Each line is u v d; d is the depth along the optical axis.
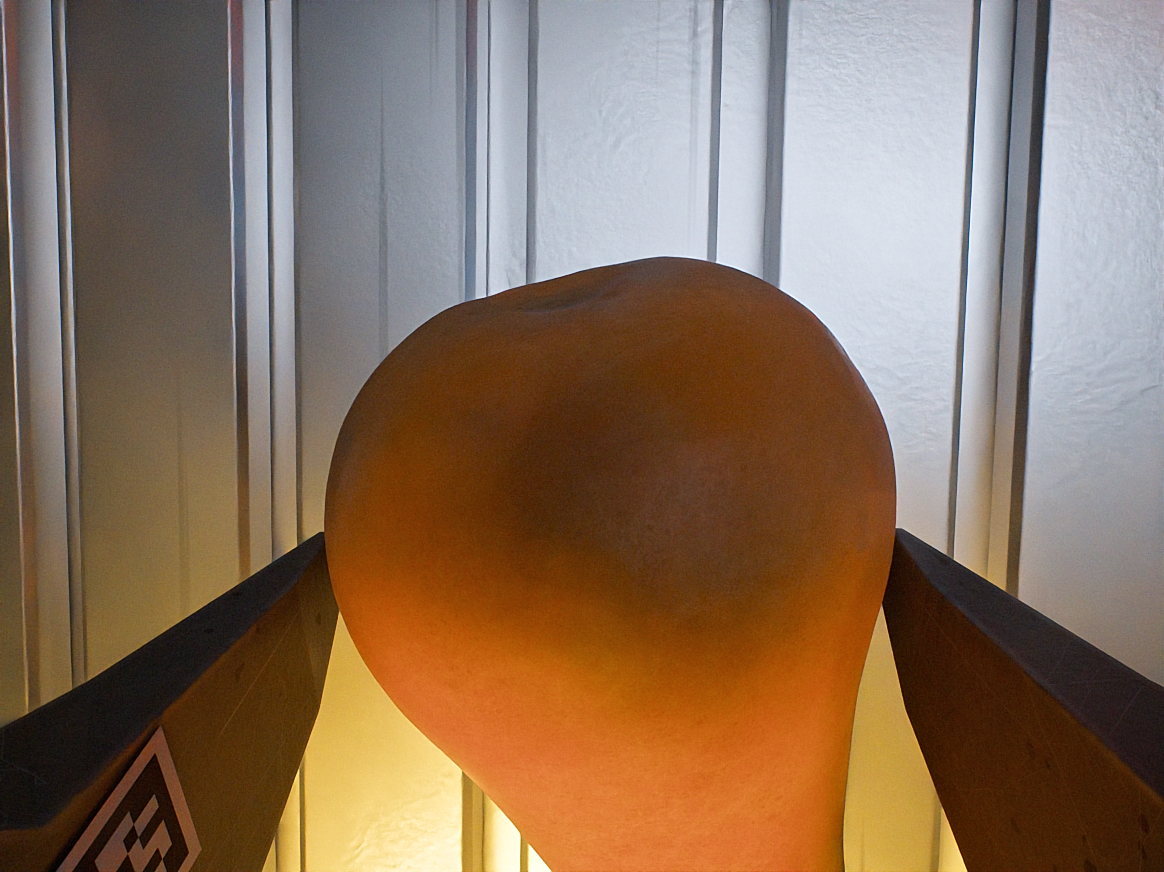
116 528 0.167
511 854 0.178
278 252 0.172
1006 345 0.157
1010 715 0.093
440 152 0.156
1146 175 0.147
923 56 0.148
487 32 0.164
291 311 0.173
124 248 0.162
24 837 0.070
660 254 0.154
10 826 0.072
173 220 0.161
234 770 0.099
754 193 0.164
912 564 0.114
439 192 0.157
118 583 0.168
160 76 0.159
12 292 0.165
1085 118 0.147
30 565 0.170
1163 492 0.150
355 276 0.159
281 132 0.170
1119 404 0.150
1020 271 0.152
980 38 0.158
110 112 0.161
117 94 0.160
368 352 0.160
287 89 0.170
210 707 0.094
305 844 0.168
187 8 0.158
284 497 0.176
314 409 0.162
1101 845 0.081
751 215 0.164
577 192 0.155
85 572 0.168
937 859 0.160
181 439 0.164
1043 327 0.150
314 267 0.160
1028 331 0.151
